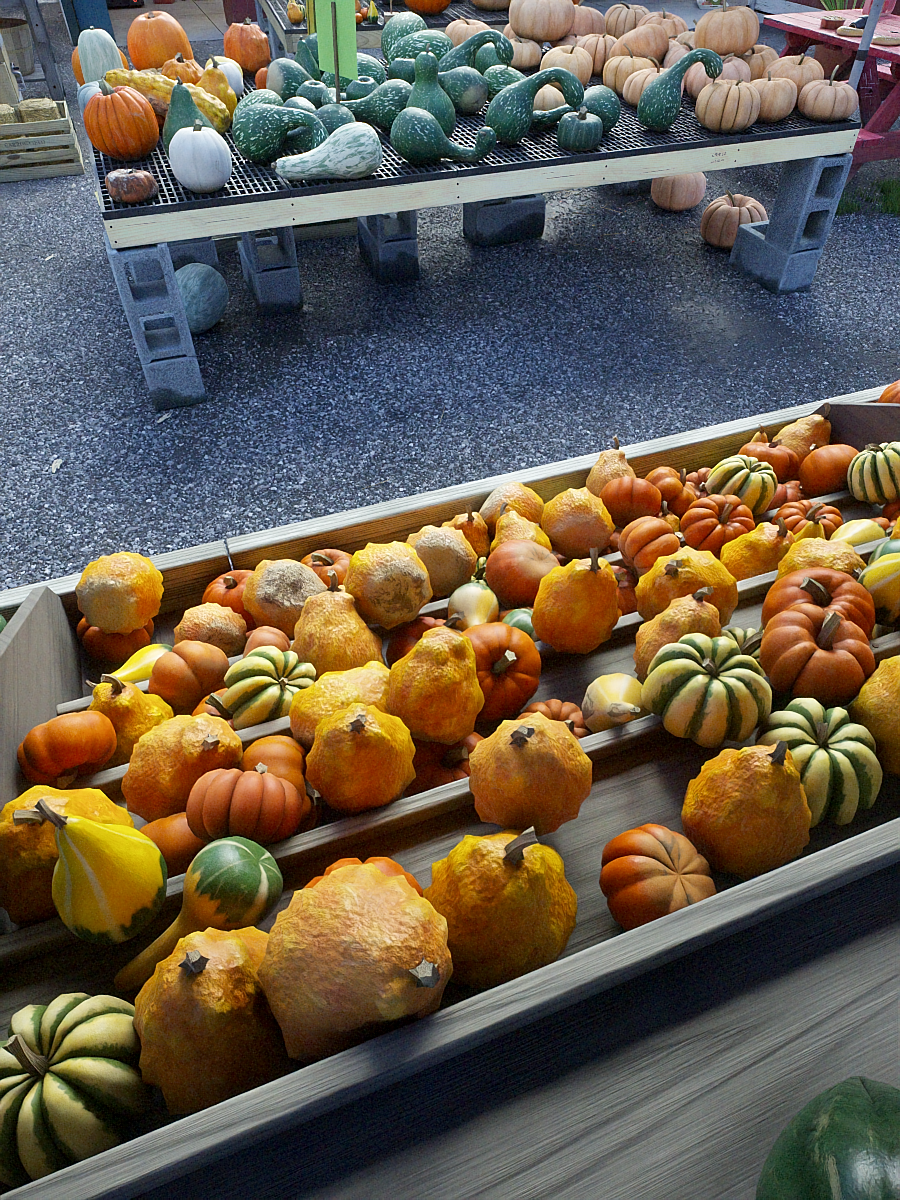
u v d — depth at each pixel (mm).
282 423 2902
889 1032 398
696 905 422
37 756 676
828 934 433
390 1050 371
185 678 832
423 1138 365
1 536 2435
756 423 1350
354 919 393
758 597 904
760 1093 379
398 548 885
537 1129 368
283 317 3506
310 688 697
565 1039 395
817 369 3218
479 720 746
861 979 417
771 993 411
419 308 3582
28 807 525
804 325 3497
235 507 2548
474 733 711
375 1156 360
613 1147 363
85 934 484
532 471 1247
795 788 519
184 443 2810
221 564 1110
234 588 1059
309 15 3706
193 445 2801
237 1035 415
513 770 510
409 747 625
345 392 3065
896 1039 396
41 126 4641
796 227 3480
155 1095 471
